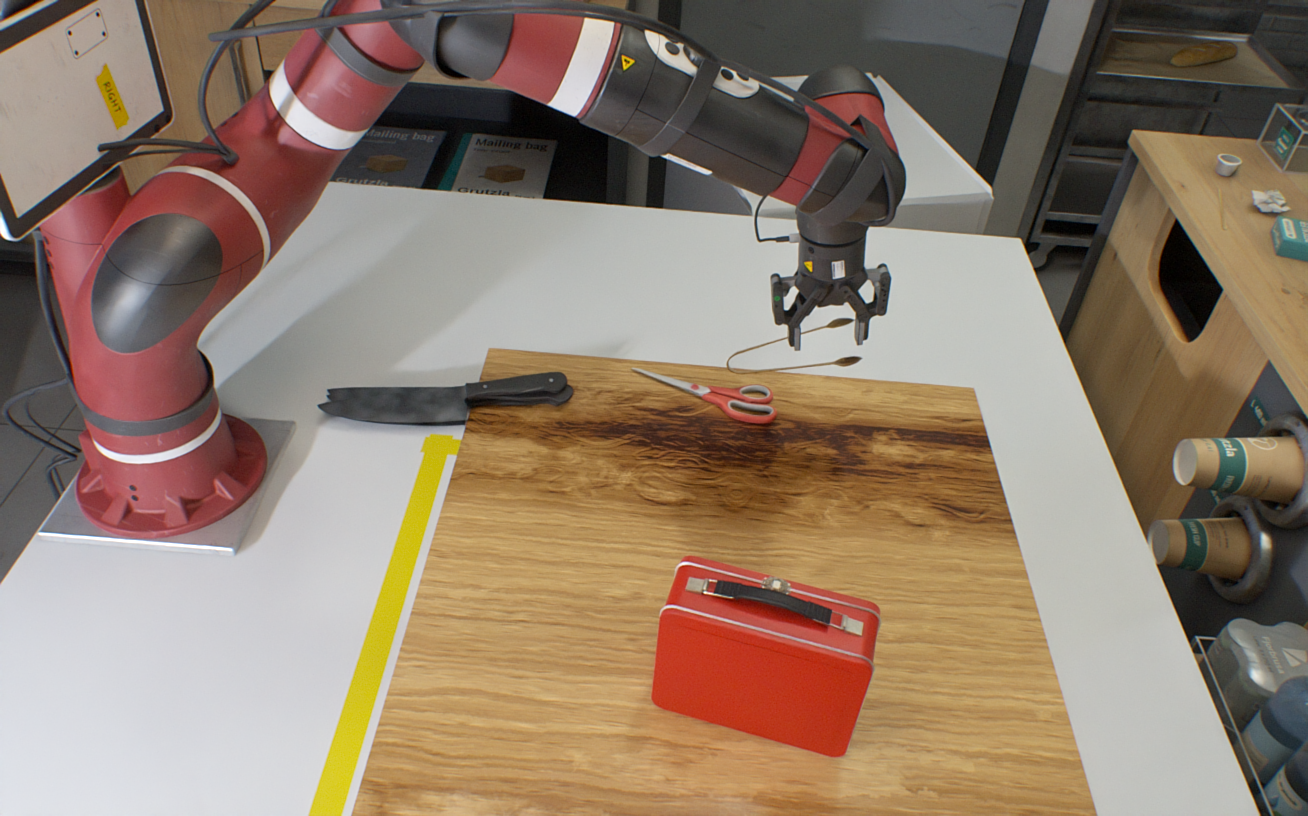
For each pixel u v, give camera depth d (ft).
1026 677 3.597
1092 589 3.929
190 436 3.731
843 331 5.116
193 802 3.073
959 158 6.800
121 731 3.234
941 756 3.340
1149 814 3.234
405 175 8.425
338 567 3.785
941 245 5.808
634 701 3.426
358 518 3.974
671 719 3.383
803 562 3.938
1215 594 4.799
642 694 3.449
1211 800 3.284
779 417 4.579
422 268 5.311
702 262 5.519
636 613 3.704
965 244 5.833
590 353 4.854
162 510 3.831
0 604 3.570
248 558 3.791
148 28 3.276
